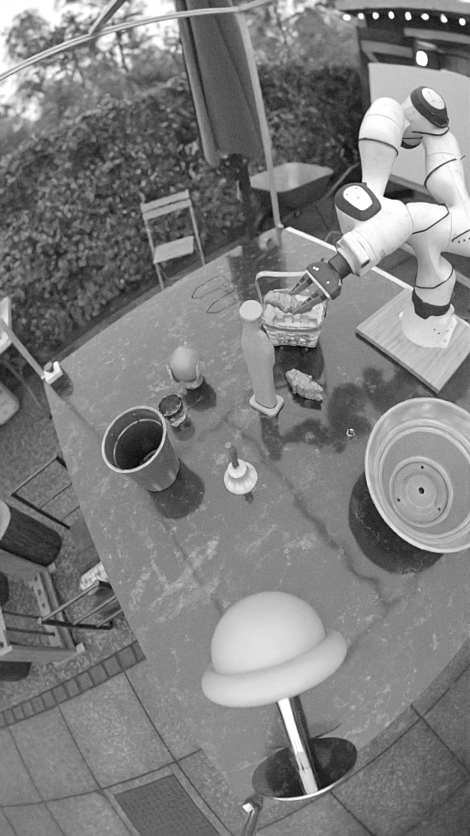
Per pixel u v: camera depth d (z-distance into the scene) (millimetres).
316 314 943
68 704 1127
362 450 725
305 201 2478
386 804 617
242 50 873
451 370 758
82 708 1113
